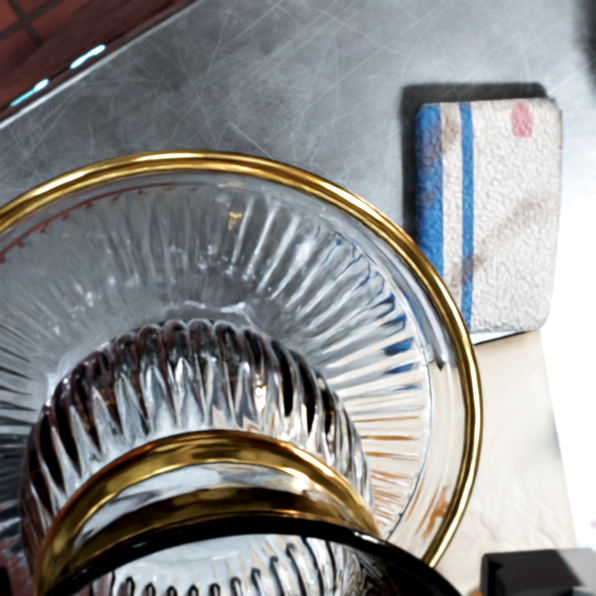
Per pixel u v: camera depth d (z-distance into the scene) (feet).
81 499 0.490
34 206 0.601
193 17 1.599
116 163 0.601
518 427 1.874
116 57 1.614
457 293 1.701
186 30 1.606
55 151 1.659
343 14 1.610
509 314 1.725
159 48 1.613
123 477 0.486
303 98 1.653
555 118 1.622
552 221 1.673
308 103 1.656
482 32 1.631
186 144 1.668
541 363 1.831
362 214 0.632
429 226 1.663
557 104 1.628
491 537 1.953
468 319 1.721
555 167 1.647
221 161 0.610
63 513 0.494
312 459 0.506
